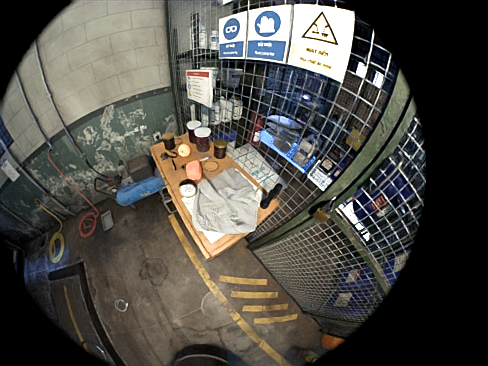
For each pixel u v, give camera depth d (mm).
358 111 823
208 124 1289
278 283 733
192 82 688
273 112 2272
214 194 456
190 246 1092
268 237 668
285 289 675
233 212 428
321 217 284
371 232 509
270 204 449
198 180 537
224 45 344
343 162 1168
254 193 471
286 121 1798
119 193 1081
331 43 90
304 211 381
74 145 747
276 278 758
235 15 212
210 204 456
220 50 376
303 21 98
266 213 424
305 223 388
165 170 578
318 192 1423
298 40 149
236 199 449
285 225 502
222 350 317
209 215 425
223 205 437
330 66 130
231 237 370
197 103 880
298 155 1597
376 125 96
